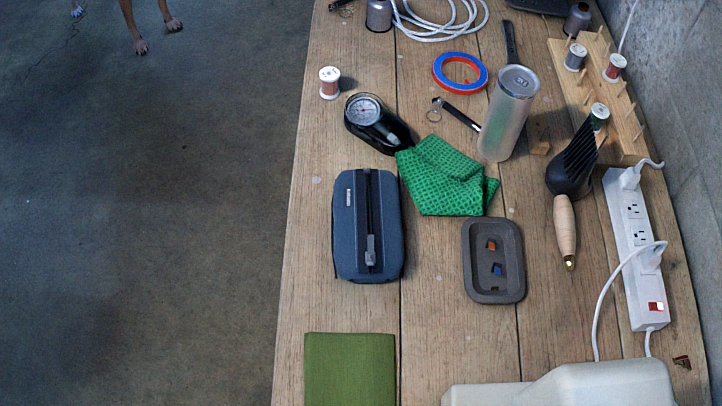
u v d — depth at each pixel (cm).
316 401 60.7
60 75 192.5
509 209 76.6
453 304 68.6
